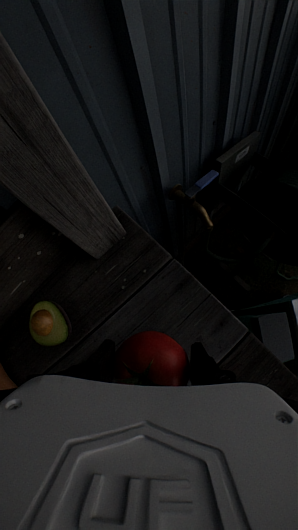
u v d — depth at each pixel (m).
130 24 0.125
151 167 0.414
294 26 0.256
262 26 0.222
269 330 0.661
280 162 0.545
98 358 0.089
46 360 0.229
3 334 0.258
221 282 1.082
